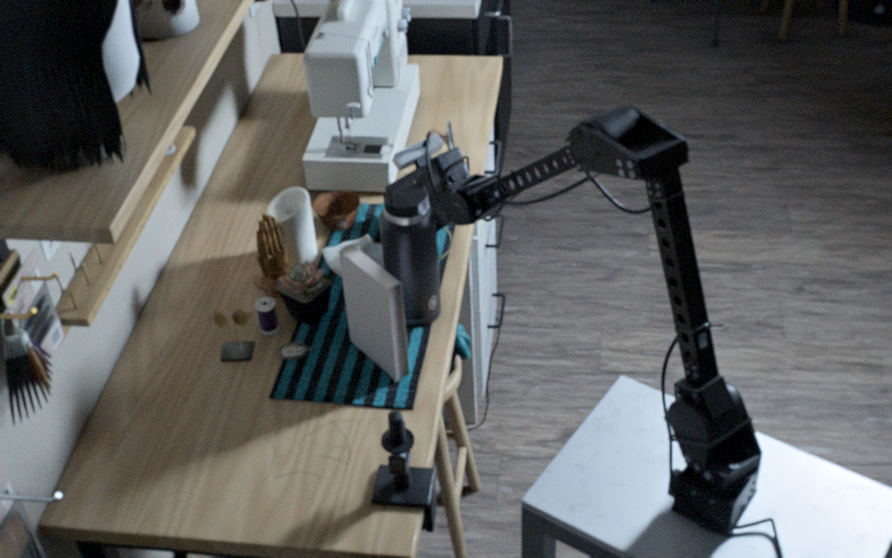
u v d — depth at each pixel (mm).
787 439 2701
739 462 1550
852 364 2882
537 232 3388
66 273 1668
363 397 1759
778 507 1578
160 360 1858
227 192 2225
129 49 1264
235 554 1579
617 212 3442
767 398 2808
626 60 4164
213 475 1658
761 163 3602
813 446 2679
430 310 1864
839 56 4104
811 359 2905
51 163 1259
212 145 2287
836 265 3190
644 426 1711
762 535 1543
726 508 1510
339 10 2097
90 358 1763
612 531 1563
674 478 1551
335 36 2062
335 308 1928
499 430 2778
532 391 2875
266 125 2412
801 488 1601
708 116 3835
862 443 2676
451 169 1839
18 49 1175
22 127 1229
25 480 1569
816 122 3770
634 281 3187
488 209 1772
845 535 1534
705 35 4281
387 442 1552
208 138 2261
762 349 2945
